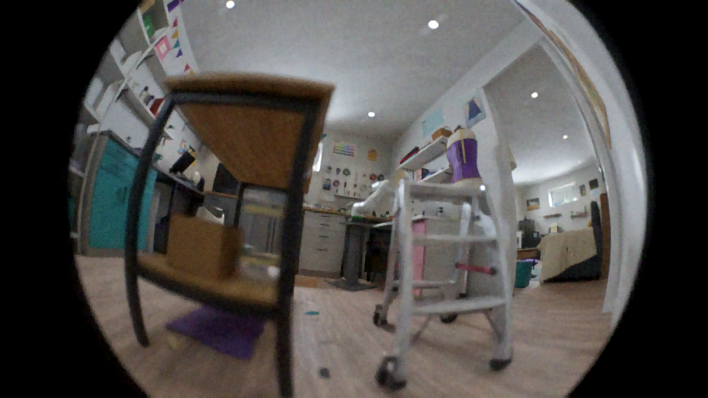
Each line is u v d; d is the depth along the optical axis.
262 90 0.472
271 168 1.115
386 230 2.692
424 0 1.043
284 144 0.810
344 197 3.321
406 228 0.673
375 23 1.410
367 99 2.639
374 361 0.580
